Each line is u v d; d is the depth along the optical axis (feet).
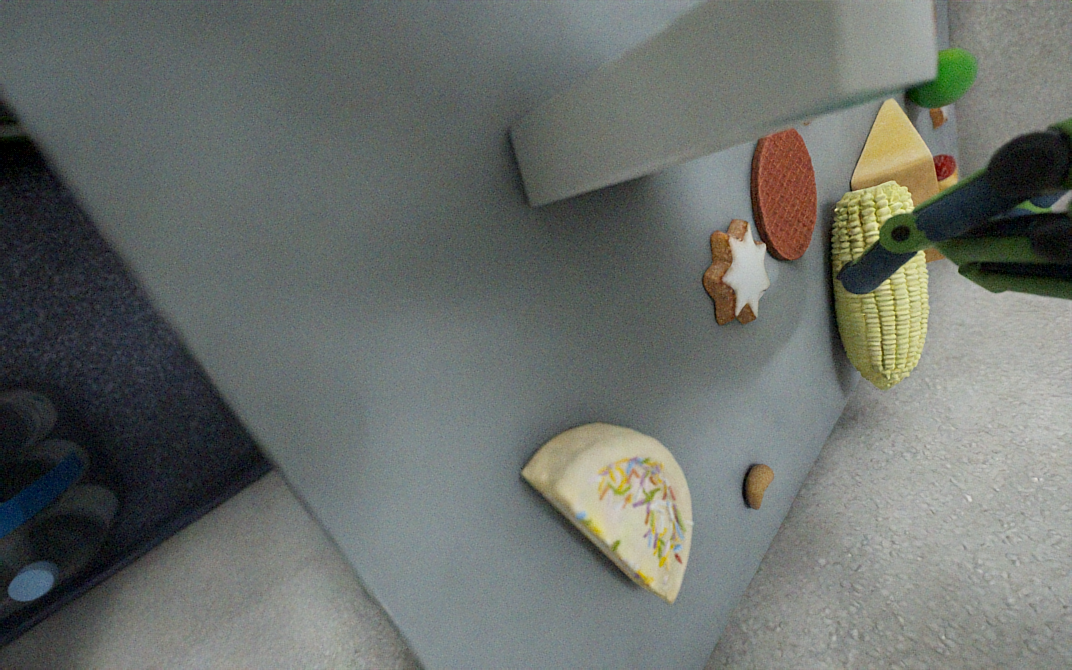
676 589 0.569
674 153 0.347
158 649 1.527
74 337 2.245
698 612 0.742
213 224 0.327
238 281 0.337
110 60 0.291
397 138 0.411
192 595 1.749
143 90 0.302
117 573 2.203
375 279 0.401
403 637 0.424
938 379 1.226
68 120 0.280
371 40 0.395
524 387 0.508
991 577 0.776
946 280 1.634
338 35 0.378
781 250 0.875
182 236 0.316
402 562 0.421
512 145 0.492
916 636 0.744
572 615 0.560
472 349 0.464
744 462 0.832
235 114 0.334
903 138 1.142
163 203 0.309
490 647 0.484
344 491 0.387
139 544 2.323
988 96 1.974
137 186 0.301
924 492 0.958
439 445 0.443
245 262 0.339
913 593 0.801
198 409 2.561
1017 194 0.483
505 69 0.485
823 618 0.821
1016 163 0.479
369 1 0.394
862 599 0.824
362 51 0.391
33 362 2.160
